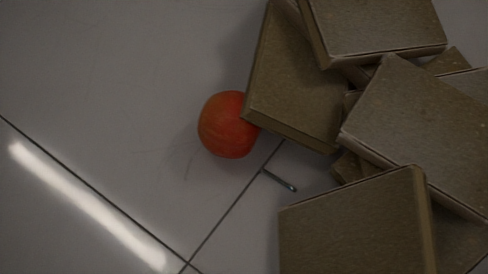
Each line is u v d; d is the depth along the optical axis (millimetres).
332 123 807
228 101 795
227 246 814
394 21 843
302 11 821
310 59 836
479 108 764
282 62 812
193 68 900
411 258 659
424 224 677
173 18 927
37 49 906
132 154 854
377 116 758
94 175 843
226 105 792
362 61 811
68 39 912
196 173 846
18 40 910
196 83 892
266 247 814
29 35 913
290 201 835
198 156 855
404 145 746
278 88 792
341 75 849
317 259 743
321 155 858
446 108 763
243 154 814
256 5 937
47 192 834
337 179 815
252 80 809
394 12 848
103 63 900
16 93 882
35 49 905
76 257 805
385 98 766
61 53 904
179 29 921
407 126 754
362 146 745
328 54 781
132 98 882
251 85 804
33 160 849
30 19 922
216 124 788
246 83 893
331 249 733
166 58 904
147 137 863
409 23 852
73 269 800
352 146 753
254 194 838
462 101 766
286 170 850
